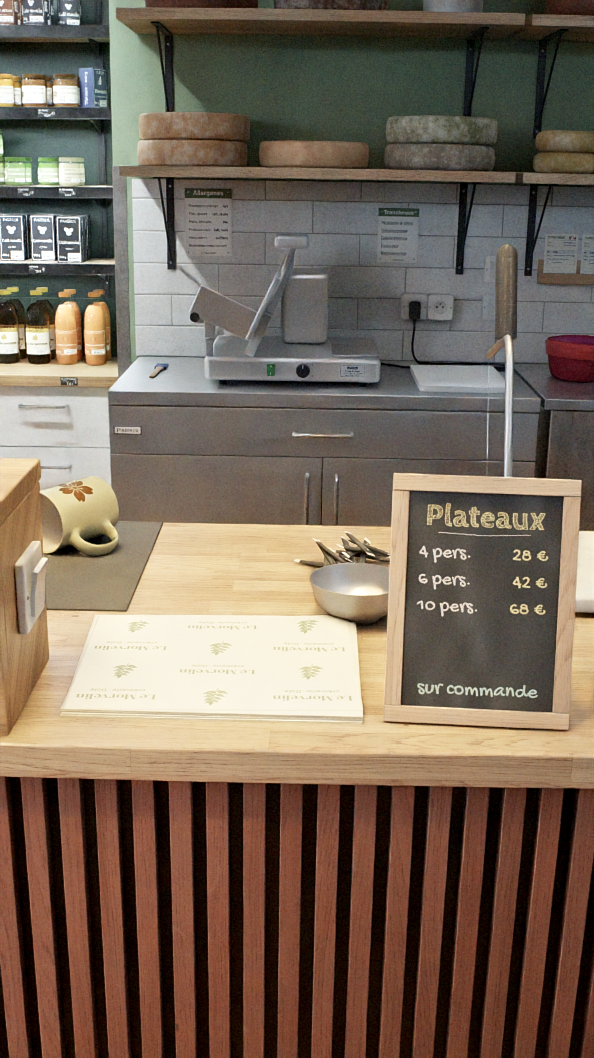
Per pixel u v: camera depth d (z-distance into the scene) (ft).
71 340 13.397
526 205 11.619
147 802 3.995
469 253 11.775
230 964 4.277
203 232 11.735
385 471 10.481
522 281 11.854
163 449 10.448
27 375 12.849
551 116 11.369
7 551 3.857
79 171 12.736
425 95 11.328
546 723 3.999
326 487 10.536
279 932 4.153
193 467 10.496
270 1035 4.377
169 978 4.302
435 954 4.175
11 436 13.133
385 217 11.663
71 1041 4.402
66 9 12.426
